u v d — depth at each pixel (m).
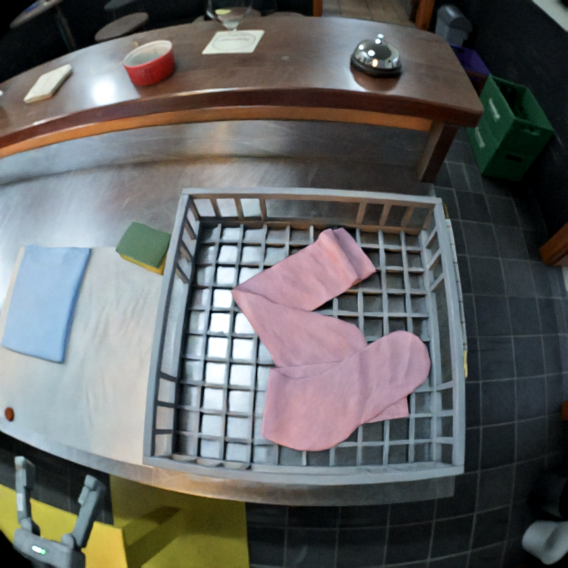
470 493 1.146
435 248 0.572
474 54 2.035
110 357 0.500
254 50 0.499
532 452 1.188
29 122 0.466
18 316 0.515
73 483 1.147
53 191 0.641
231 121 0.560
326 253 0.545
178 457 0.425
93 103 0.463
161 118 0.550
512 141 1.474
